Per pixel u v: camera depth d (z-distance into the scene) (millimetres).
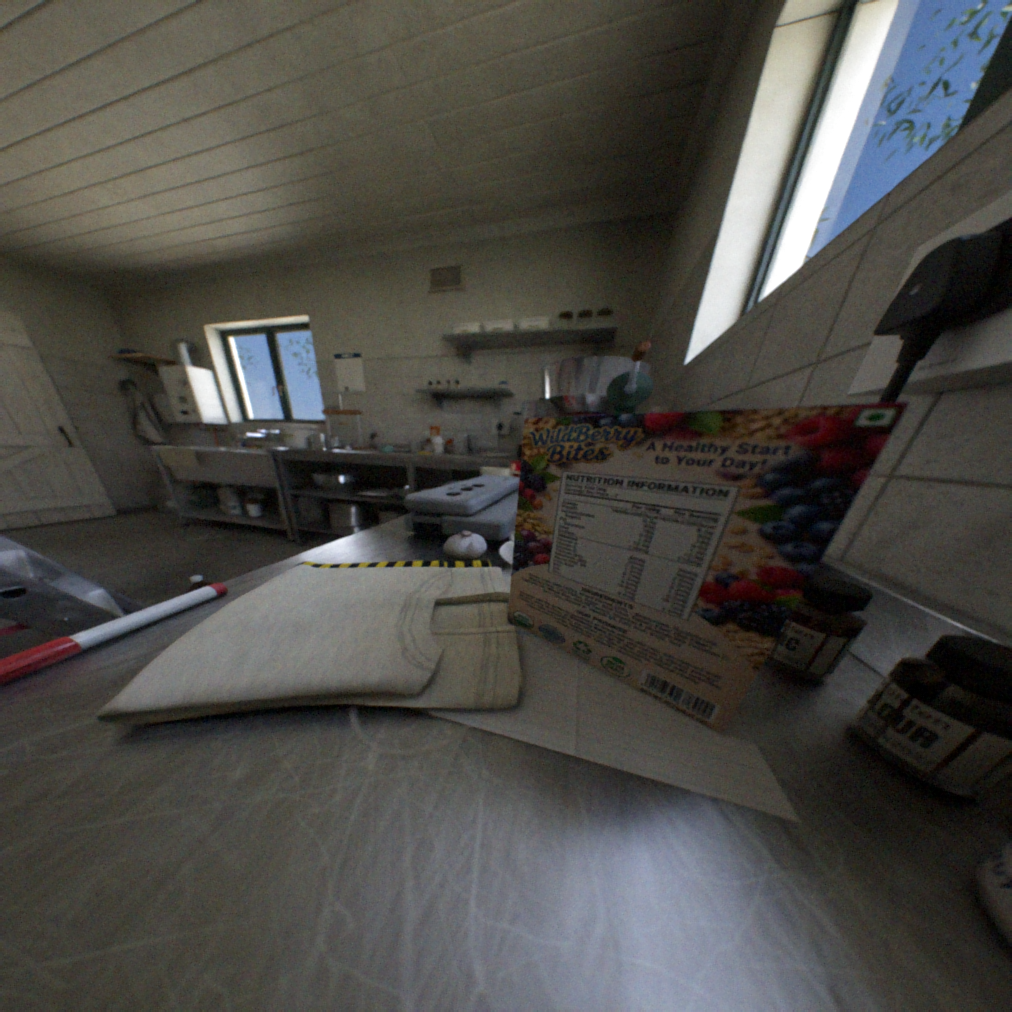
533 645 201
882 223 268
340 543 389
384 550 370
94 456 2527
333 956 77
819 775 126
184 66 924
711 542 124
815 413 95
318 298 1962
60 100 1032
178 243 1780
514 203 1398
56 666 169
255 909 85
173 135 1139
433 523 417
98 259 1976
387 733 137
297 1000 71
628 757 130
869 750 137
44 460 2244
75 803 107
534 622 208
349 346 2024
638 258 1458
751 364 457
